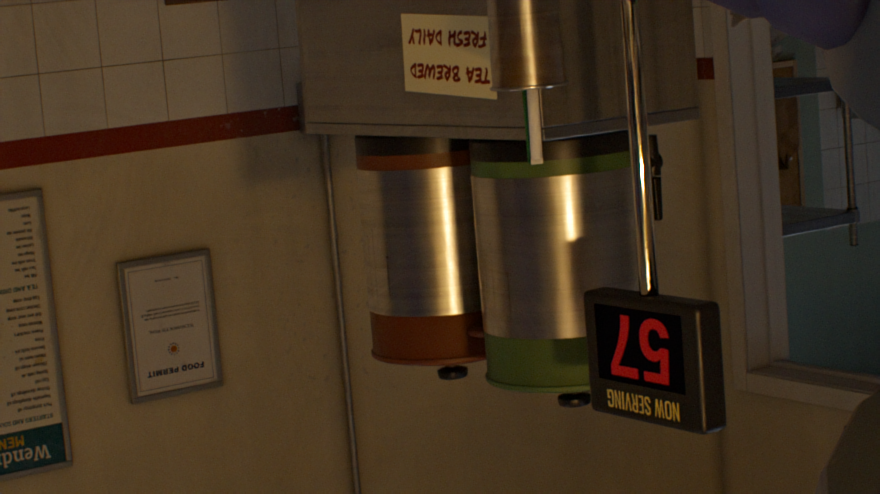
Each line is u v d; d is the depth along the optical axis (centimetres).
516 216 232.8
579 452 498.7
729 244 510.0
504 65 208.2
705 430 198.4
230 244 436.2
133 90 419.7
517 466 487.4
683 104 233.9
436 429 472.3
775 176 512.8
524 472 488.9
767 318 514.7
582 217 231.3
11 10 402.1
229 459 439.8
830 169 711.4
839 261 717.5
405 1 242.8
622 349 207.6
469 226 256.3
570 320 232.9
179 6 424.6
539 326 233.8
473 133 234.1
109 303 419.9
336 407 455.4
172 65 424.7
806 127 702.8
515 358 236.5
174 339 428.3
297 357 448.3
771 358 515.6
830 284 715.6
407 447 467.8
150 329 424.7
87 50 412.8
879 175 726.9
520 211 232.4
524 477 489.0
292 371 447.8
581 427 498.5
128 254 421.8
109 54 415.8
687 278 515.9
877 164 725.8
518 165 231.6
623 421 506.5
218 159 432.9
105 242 418.4
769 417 508.1
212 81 430.6
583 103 225.0
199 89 428.9
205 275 431.6
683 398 200.0
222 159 433.5
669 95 232.5
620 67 227.8
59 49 409.0
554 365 234.0
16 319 406.3
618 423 505.6
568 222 231.2
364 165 260.2
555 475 494.7
